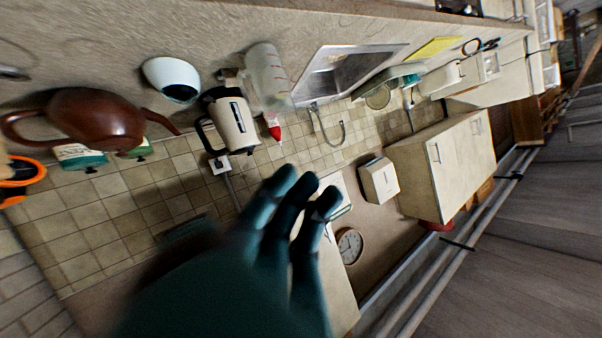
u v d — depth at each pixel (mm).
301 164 959
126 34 227
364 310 1115
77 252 560
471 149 1285
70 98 265
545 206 2039
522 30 986
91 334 575
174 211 683
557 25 2933
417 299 1462
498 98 1389
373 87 868
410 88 1482
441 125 1398
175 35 253
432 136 1071
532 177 2663
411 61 818
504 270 1516
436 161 1002
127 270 621
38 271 522
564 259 1440
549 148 2859
